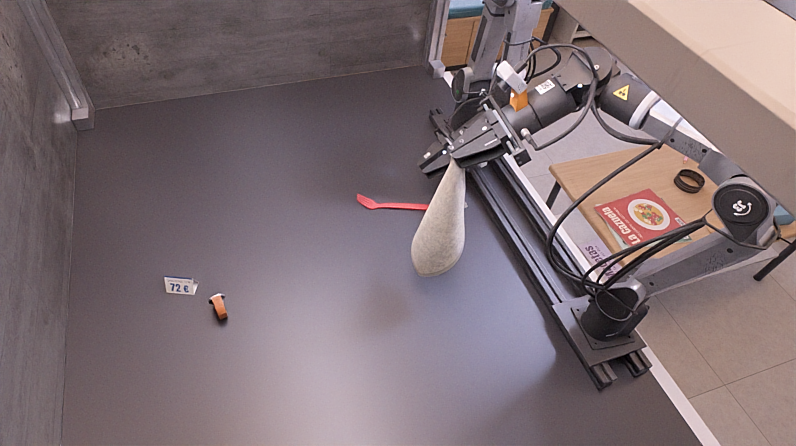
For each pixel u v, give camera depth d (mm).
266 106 1345
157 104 1315
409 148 1279
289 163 1211
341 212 1123
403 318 961
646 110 650
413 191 1182
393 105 1390
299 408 837
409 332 943
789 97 101
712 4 126
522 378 901
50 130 1043
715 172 616
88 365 857
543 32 3099
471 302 996
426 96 1428
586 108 651
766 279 2266
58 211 985
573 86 683
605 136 2850
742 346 2032
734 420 1830
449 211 829
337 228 1092
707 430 869
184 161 1188
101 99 1271
